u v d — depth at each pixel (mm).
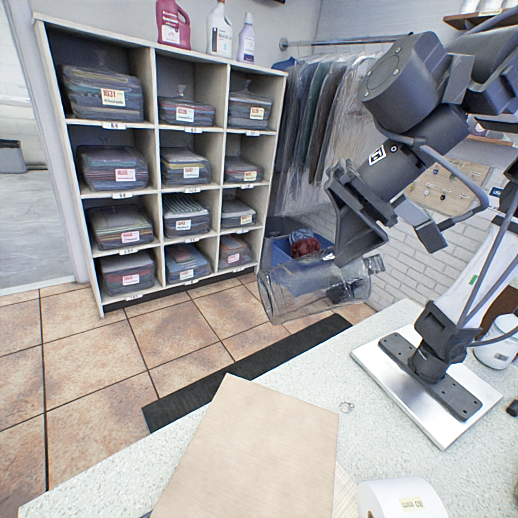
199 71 1774
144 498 359
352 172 313
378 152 320
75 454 1145
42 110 1491
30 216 2800
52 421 1238
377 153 321
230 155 2267
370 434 469
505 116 298
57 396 1332
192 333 1784
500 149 1436
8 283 1942
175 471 378
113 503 352
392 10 1725
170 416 1310
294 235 2327
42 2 1340
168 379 1485
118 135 1749
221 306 2042
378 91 256
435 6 1549
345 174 309
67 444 1171
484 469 448
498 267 430
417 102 258
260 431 445
